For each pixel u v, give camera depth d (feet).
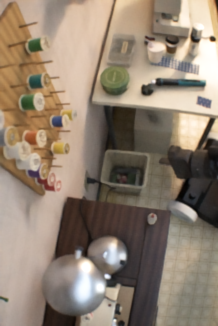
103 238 3.008
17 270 2.161
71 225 3.246
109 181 5.814
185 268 5.171
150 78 3.932
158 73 3.951
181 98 3.761
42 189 2.470
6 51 1.499
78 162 3.892
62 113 2.671
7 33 1.456
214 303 4.812
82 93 3.618
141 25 4.367
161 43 3.787
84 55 3.430
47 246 2.922
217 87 3.771
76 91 3.328
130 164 5.703
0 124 1.322
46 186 2.433
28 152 1.714
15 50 1.605
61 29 2.462
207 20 4.309
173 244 5.378
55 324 2.832
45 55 2.222
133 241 3.103
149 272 2.955
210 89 3.769
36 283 2.641
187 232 5.426
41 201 2.625
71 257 1.465
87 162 4.469
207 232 5.369
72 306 1.317
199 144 4.876
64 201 3.419
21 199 2.165
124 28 4.374
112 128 4.930
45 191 2.554
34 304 2.600
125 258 2.925
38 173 2.023
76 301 1.316
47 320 2.857
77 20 2.887
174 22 3.958
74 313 1.338
